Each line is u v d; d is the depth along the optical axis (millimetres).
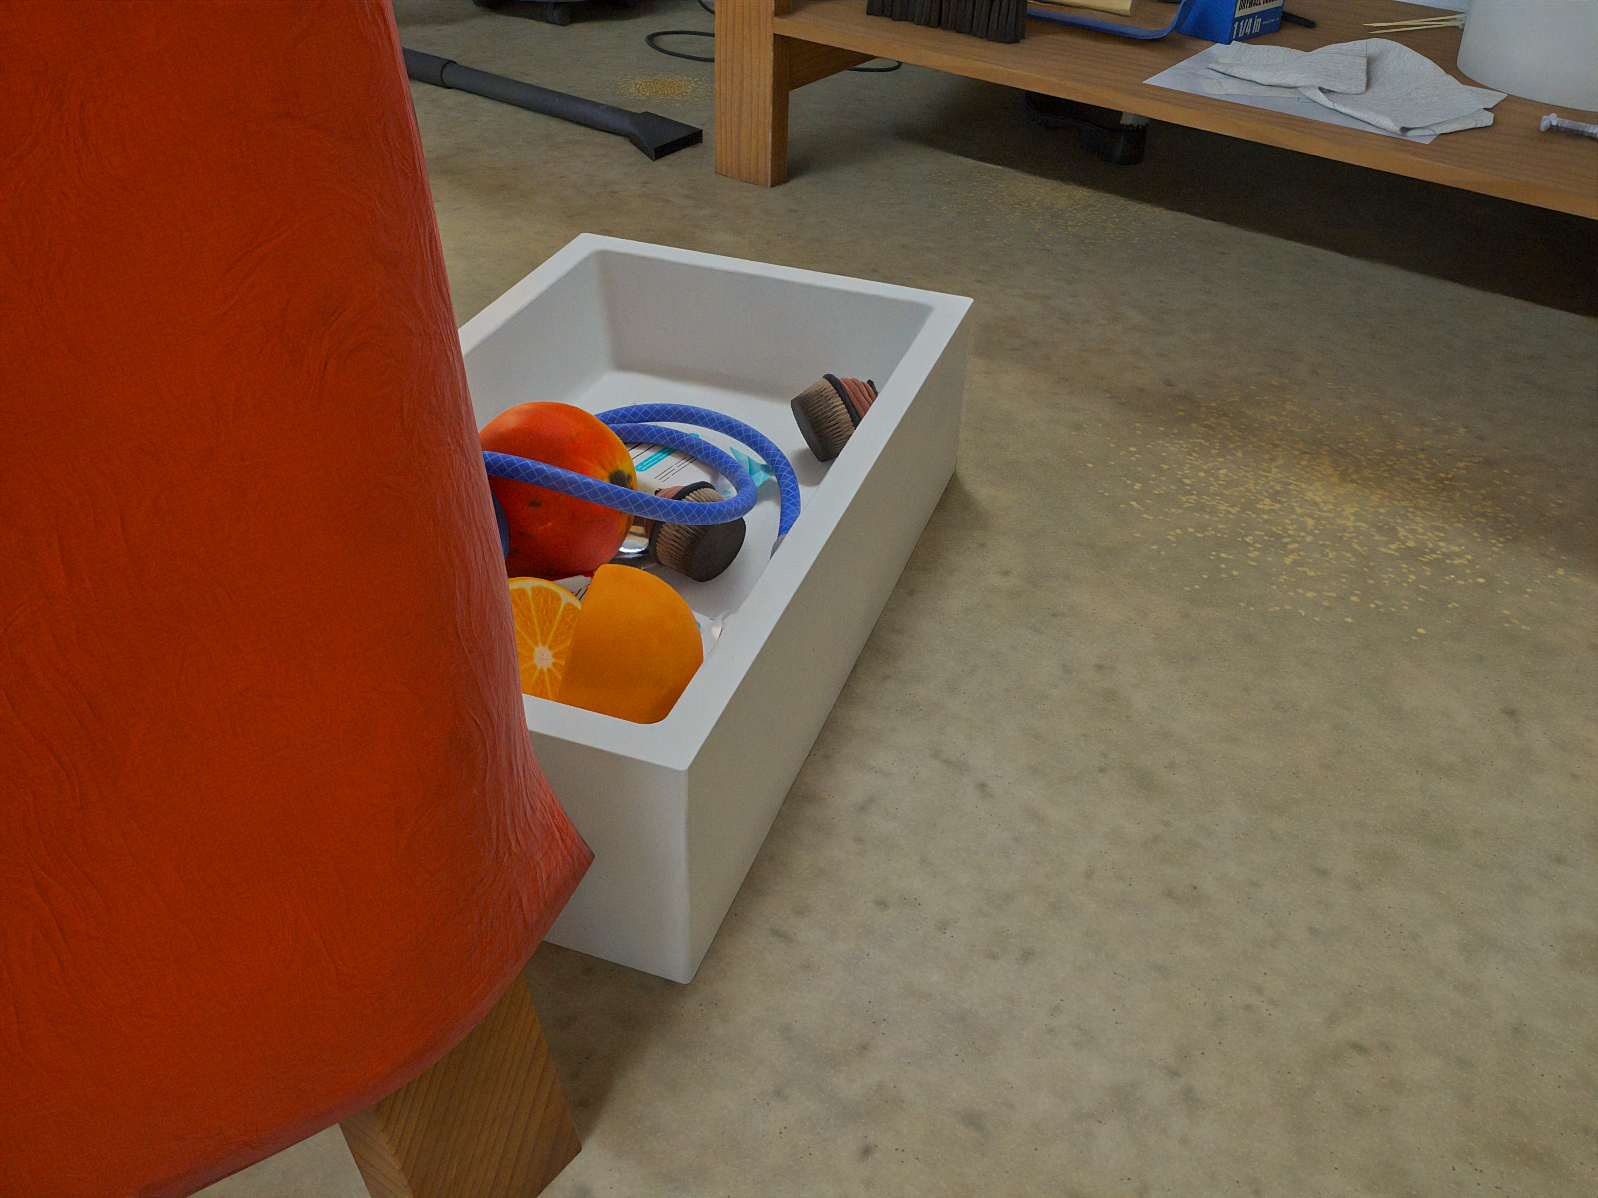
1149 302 1550
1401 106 1447
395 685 538
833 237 1672
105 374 448
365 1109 597
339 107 493
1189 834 893
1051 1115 727
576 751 711
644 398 1199
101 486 455
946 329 1106
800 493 1085
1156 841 887
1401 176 1913
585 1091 730
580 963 796
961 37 1625
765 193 1783
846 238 1671
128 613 472
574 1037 756
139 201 443
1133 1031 771
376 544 520
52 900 482
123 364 451
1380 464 1279
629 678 739
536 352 1137
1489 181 1303
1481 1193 698
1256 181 1877
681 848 725
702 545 957
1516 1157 715
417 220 534
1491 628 1081
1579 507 1230
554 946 805
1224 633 1066
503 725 601
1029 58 1563
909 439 1030
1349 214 1789
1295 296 1576
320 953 541
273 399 482
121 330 448
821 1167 699
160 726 490
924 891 848
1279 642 1059
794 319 1185
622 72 2183
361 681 528
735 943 811
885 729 965
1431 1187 700
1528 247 1719
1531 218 1800
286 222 478
